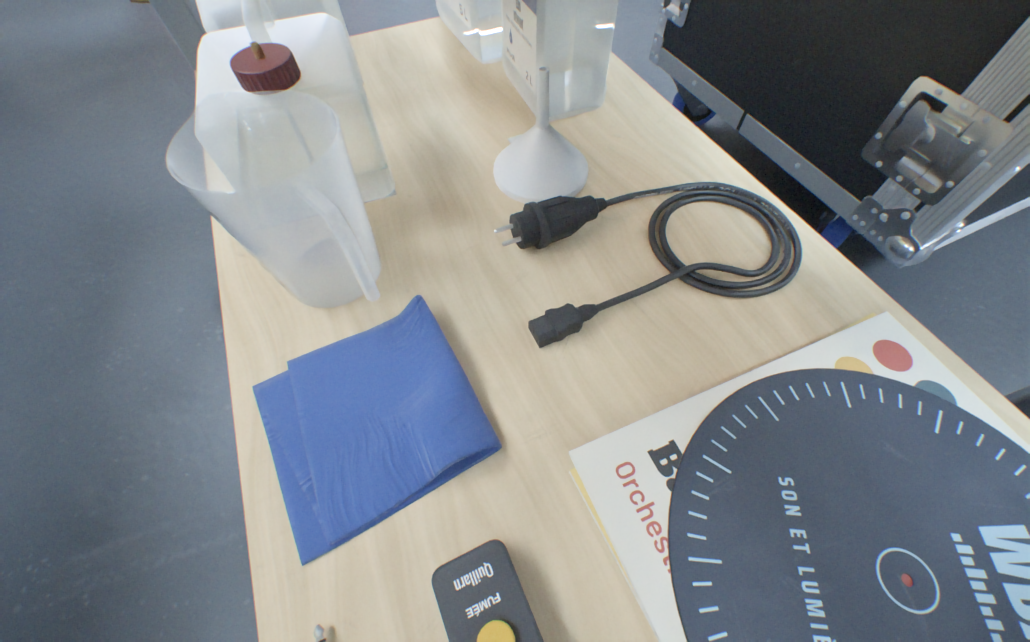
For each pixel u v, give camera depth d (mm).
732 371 367
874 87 498
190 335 649
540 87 416
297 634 273
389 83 610
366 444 330
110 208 797
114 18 1202
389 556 296
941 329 640
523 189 470
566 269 428
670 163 512
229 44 437
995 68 403
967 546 283
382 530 304
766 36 593
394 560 294
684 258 434
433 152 527
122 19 1198
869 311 398
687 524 291
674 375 365
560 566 291
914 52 454
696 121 891
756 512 295
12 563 490
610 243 445
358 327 394
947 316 652
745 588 272
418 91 599
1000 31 392
